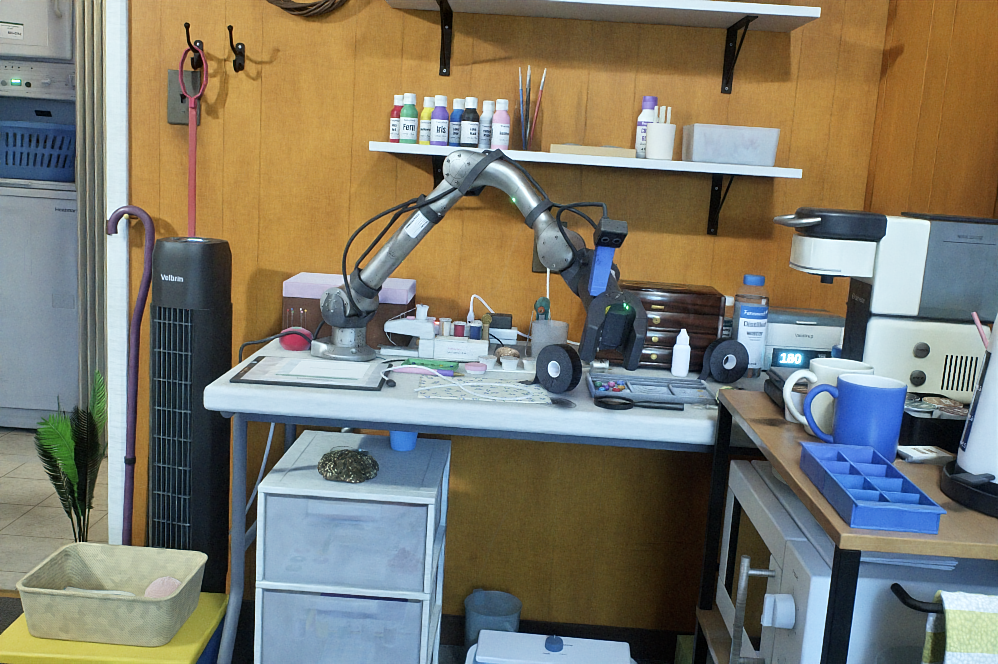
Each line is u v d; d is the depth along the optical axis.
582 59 2.065
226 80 2.094
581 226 2.124
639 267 2.135
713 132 2.083
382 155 2.111
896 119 1.945
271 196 2.132
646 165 1.882
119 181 2.124
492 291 2.154
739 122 2.077
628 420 1.558
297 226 2.142
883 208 1.983
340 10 2.062
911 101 1.874
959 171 1.645
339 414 1.569
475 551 2.256
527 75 1.982
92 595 1.684
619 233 1.454
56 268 3.557
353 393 1.585
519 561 2.257
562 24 2.054
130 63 2.093
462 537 2.252
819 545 1.177
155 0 2.070
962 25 1.672
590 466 2.214
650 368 1.939
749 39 2.048
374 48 2.073
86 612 1.698
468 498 2.235
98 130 3.262
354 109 2.096
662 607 2.266
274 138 2.111
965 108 1.639
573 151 1.922
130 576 1.892
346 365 1.750
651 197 2.109
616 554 2.248
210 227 2.148
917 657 1.100
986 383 1.030
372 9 2.060
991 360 1.028
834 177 2.091
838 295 2.133
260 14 2.068
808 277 2.128
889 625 1.094
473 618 2.273
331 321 1.792
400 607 1.960
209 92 2.099
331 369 1.711
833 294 2.133
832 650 0.944
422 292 2.158
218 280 1.964
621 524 2.235
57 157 3.734
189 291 1.922
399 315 1.903
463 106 2.022
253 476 2.242
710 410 1.625
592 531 2.240
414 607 2.022
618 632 2.268
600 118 2.084
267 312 2.176
